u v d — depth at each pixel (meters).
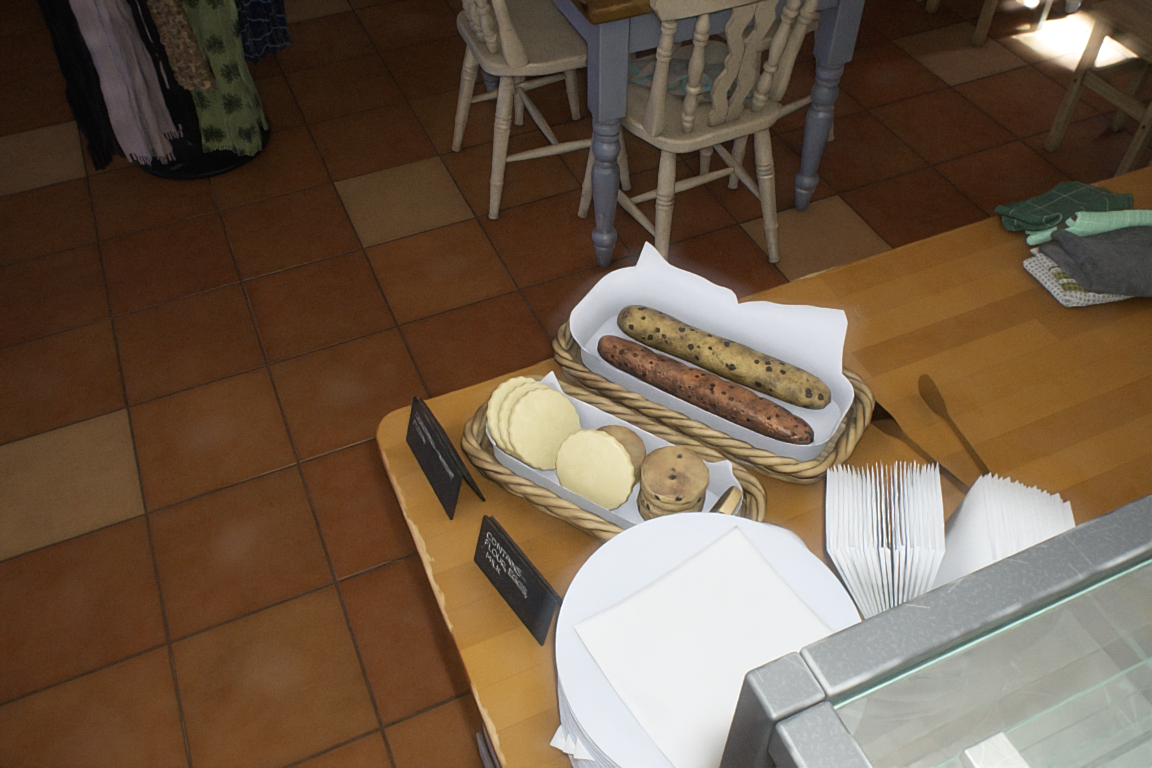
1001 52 3.336
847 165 2.909
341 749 1.747
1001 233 1.264
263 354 2.406
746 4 1.984
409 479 1.007
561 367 1.111
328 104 3.149
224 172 2.902
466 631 0.892
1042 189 2.824
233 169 2.914
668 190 2.328
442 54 3.353
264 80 3.250
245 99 2.677
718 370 1.059
